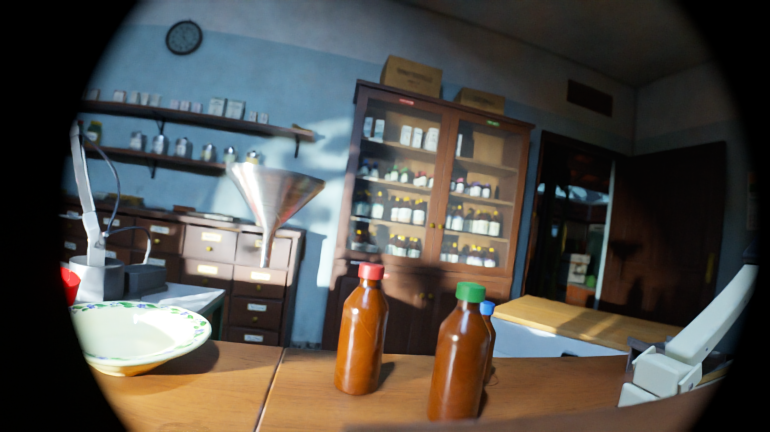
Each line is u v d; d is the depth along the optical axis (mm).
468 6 2319
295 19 2181
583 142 2816
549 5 2135
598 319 1261
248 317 1777
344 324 351
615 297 2803
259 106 2138
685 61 2315
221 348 395
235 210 2114
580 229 13611
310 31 2210
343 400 329
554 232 18872
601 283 3022
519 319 1118
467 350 298
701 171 2145
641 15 1972
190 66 2010
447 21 2471
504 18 2388
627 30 2185
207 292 778
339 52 2267
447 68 2476
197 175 2046
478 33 2540
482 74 2552
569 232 13461
